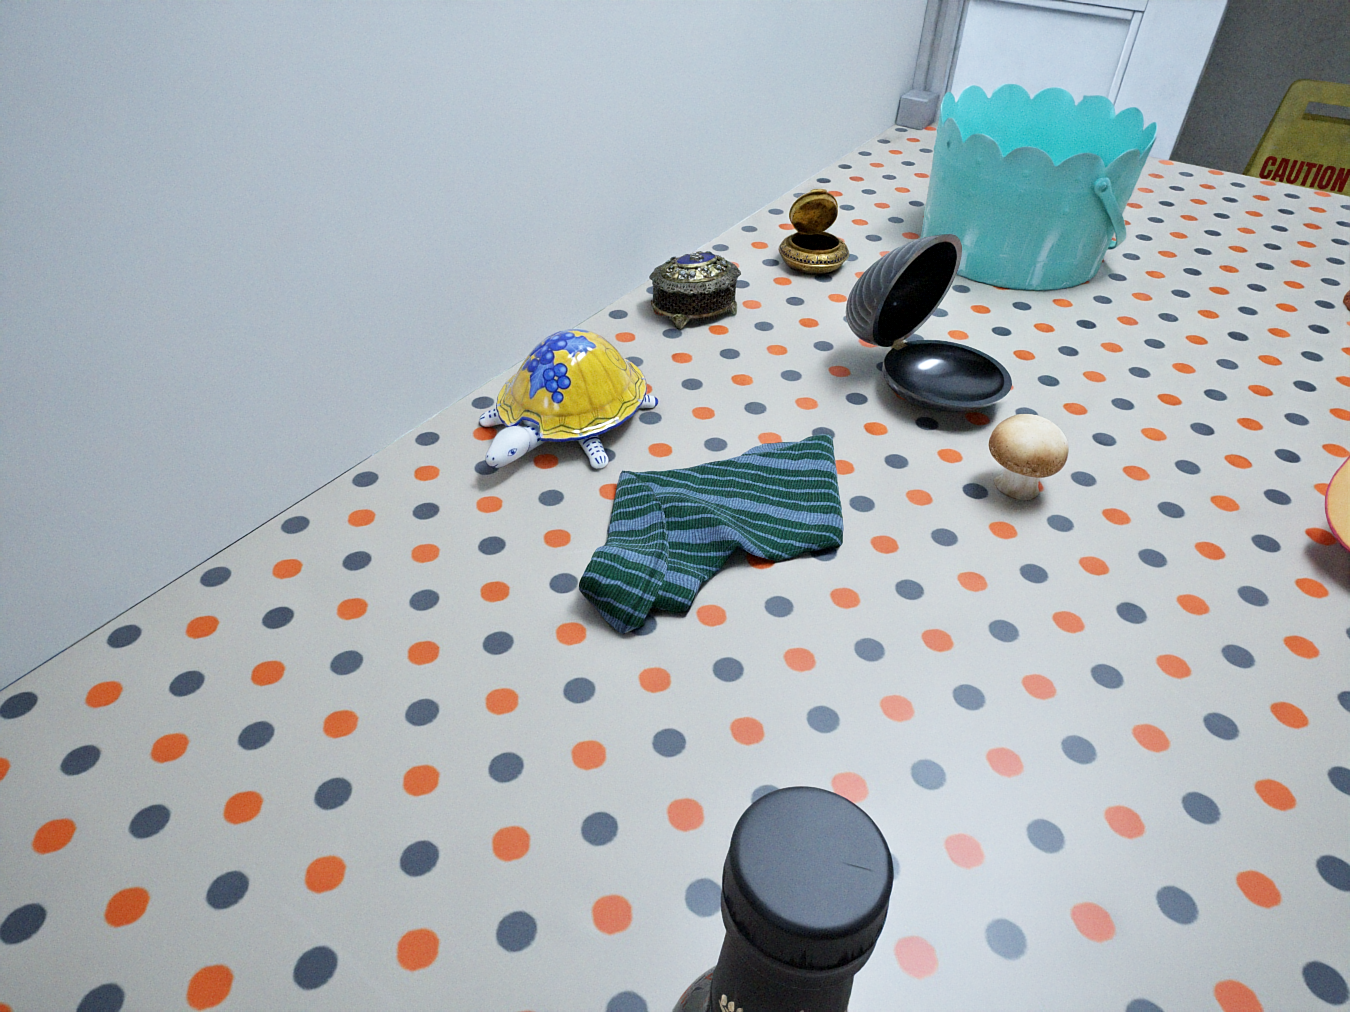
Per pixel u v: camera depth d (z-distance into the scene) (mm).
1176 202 974
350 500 565
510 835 394
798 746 432
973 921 369
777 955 162
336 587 507
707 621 493
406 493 571
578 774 418
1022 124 879
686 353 710
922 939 363
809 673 467
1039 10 1379
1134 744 437
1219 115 2343
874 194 974
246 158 450
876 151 1079
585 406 589
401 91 512
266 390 512
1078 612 504
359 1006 340
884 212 937
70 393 422
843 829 171
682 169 784
